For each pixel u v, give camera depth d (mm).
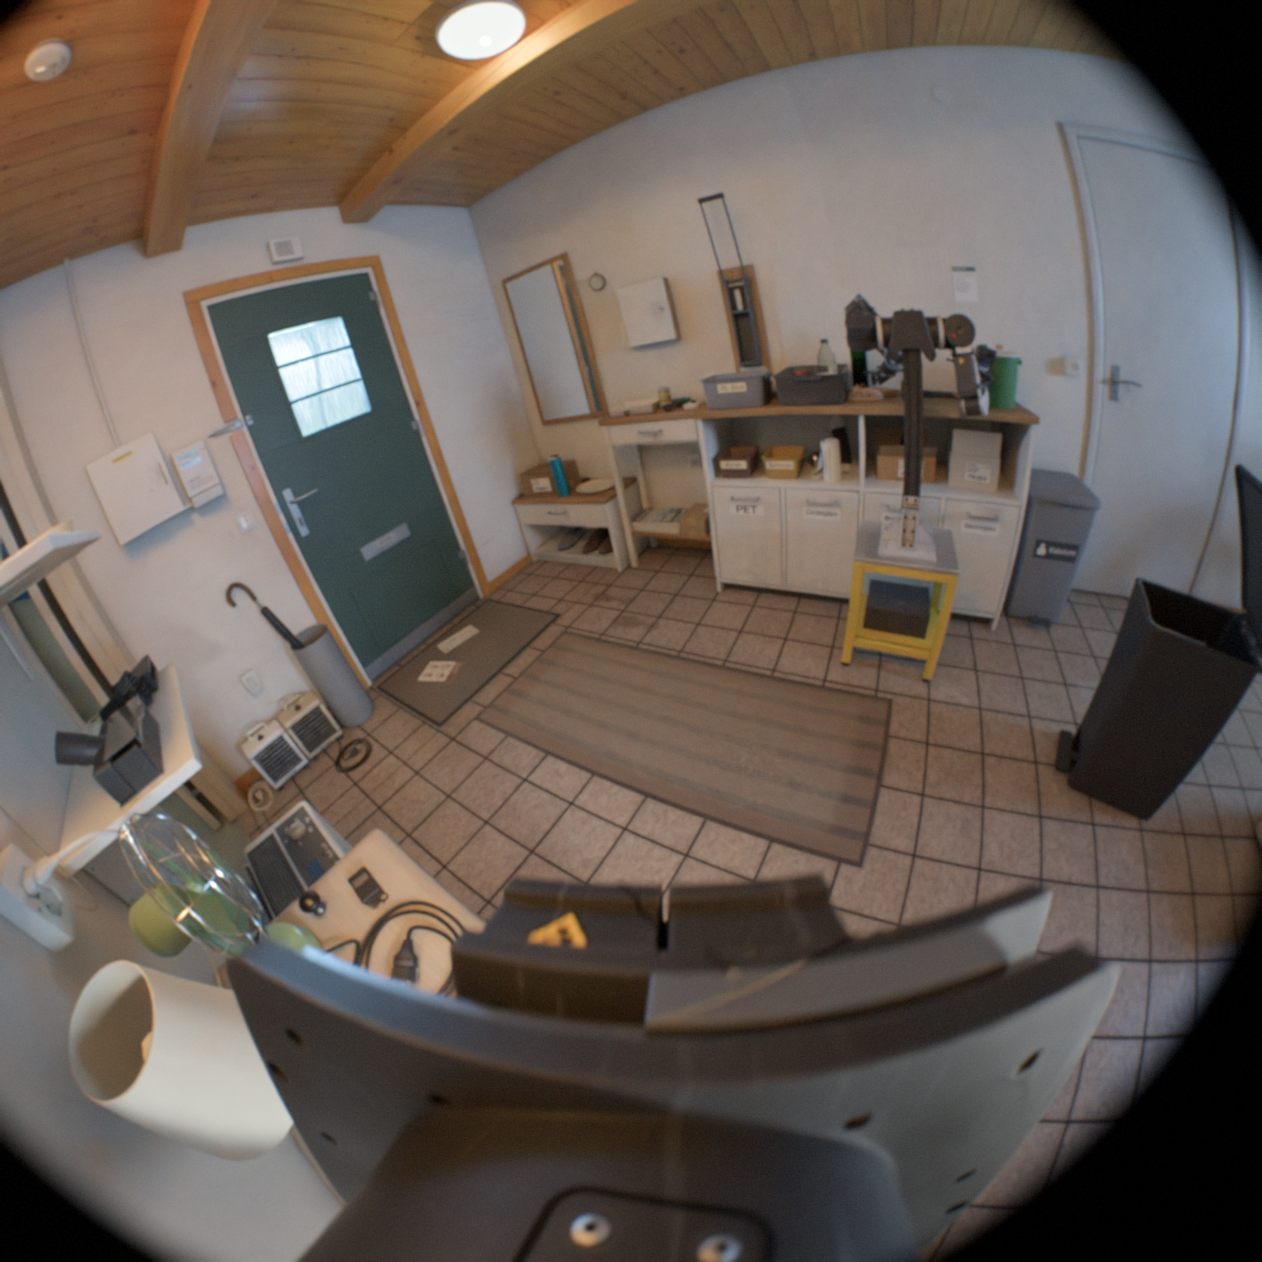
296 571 1808
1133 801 418
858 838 880
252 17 289
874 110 783
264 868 693
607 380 2341
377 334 1936
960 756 924
